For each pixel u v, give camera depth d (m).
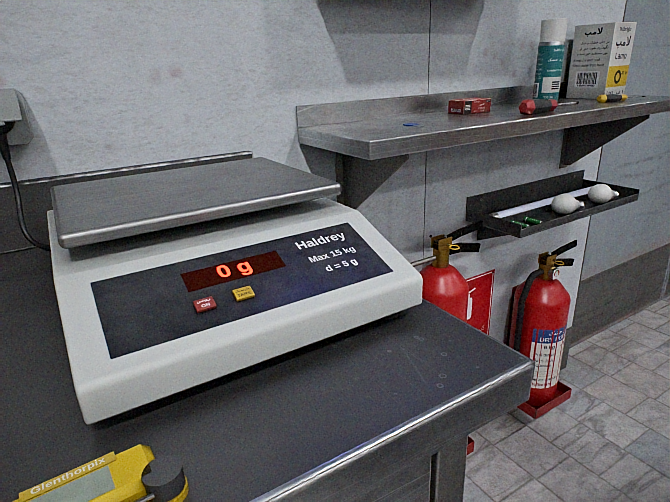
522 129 0.865
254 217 0.510
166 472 0.272
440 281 1.059
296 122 0.884
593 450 1.372
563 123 0.924
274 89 0.843
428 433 0.337
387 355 0.404
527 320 1.322
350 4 0.871
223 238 0.450
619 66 1.157
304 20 0.834
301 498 0.287
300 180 0.535
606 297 1.870
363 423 0.329
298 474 0.290
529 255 1.410
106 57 0.694
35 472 0.300
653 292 2.091
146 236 0.465
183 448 0.314
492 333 1.429
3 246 0.677
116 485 0.265
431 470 0.439
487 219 1.147
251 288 0.400
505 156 1.222
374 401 0.350
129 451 0.288
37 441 0.326
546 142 1.294
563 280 1.554
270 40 0.813
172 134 0.774
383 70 0.951
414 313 0.470
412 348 0.412
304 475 0.289
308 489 0.288
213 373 0.356
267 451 0.308
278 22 0.811
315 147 0.921
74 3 0.655
